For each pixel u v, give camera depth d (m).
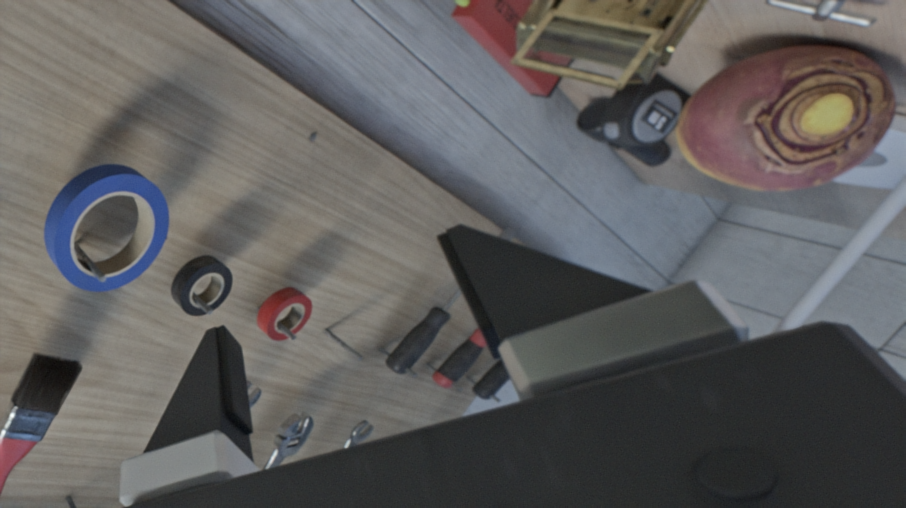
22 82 0.492
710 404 0.073
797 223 1.139
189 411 0.141
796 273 1.130
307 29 0.606
